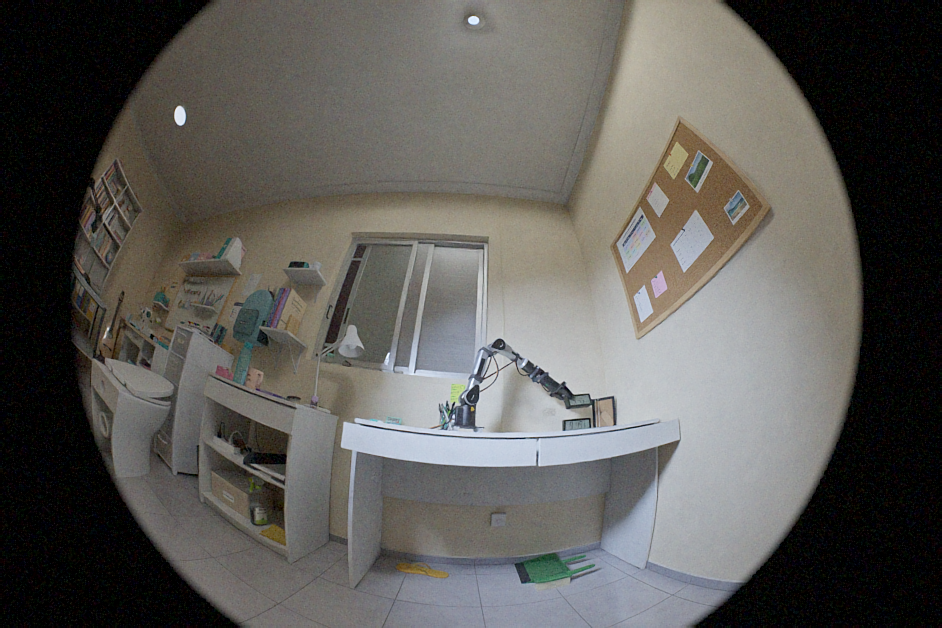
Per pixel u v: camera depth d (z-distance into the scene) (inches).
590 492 37.76
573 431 31.13
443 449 26.74
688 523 15.34
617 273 51.39
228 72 29.05
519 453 26.66
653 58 22.63
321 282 61.62
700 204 24.33
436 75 49.87
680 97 21.36
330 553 25.59
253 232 74.41
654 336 37.04
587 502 38.20
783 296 11.08
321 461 36.10
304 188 82.42
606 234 56.33
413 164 76.74
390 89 52.91
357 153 71.68
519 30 36.28
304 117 56.27
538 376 47.09
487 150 71.35
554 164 73.09
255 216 79.49
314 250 69.20
